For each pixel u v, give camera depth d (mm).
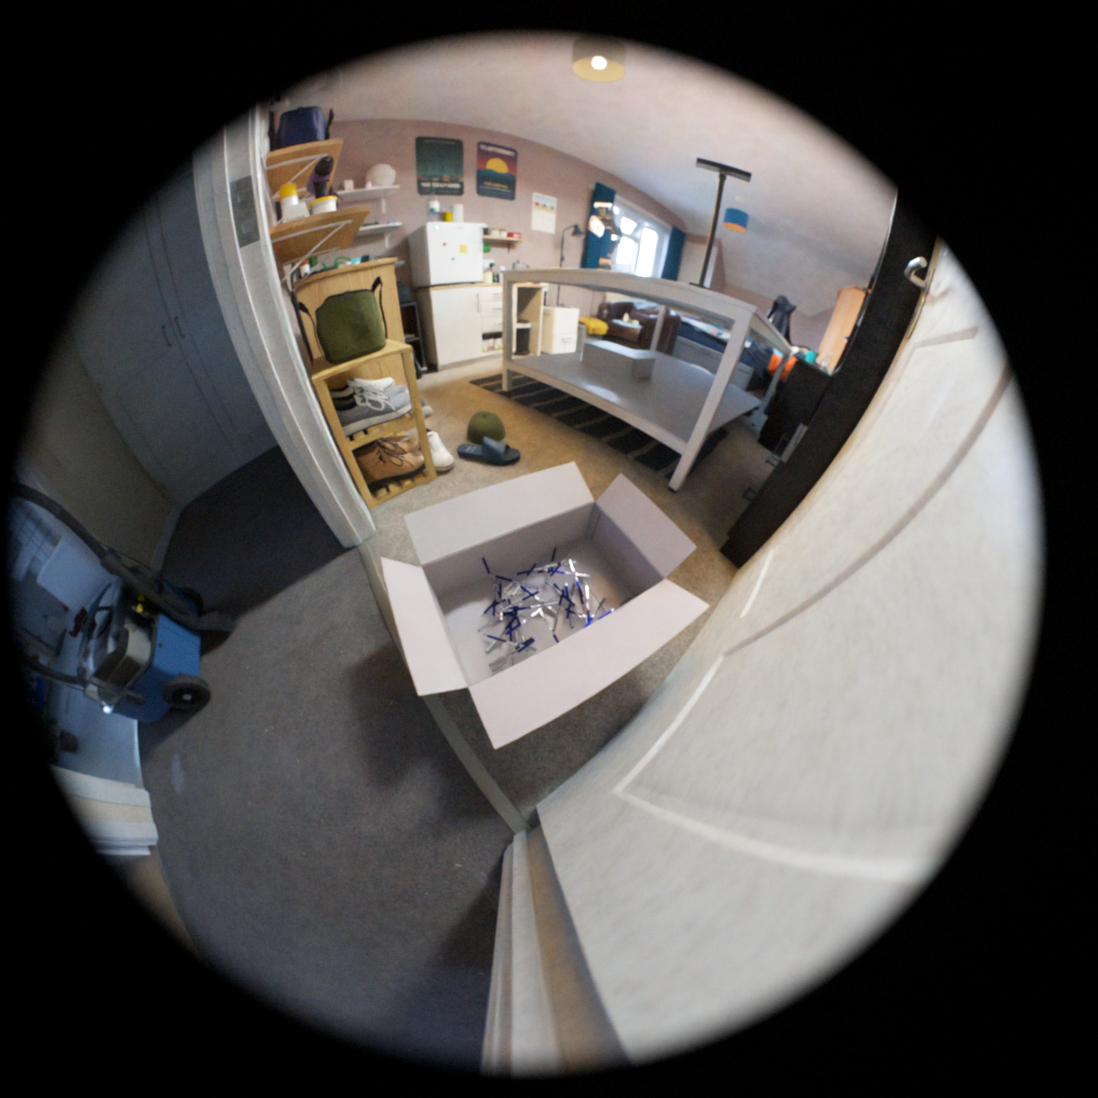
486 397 1558
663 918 58
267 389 371
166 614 367
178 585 647
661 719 389
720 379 643
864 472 217
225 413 906
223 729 402
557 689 417
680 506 999
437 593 711
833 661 128
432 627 495
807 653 172
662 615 505
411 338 1678
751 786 114
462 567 680
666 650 651
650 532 639
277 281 237
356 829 352
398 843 351
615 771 338
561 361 1430
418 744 499
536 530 720
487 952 190
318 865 266
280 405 409
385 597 715
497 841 379
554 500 718
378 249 1128
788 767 98
